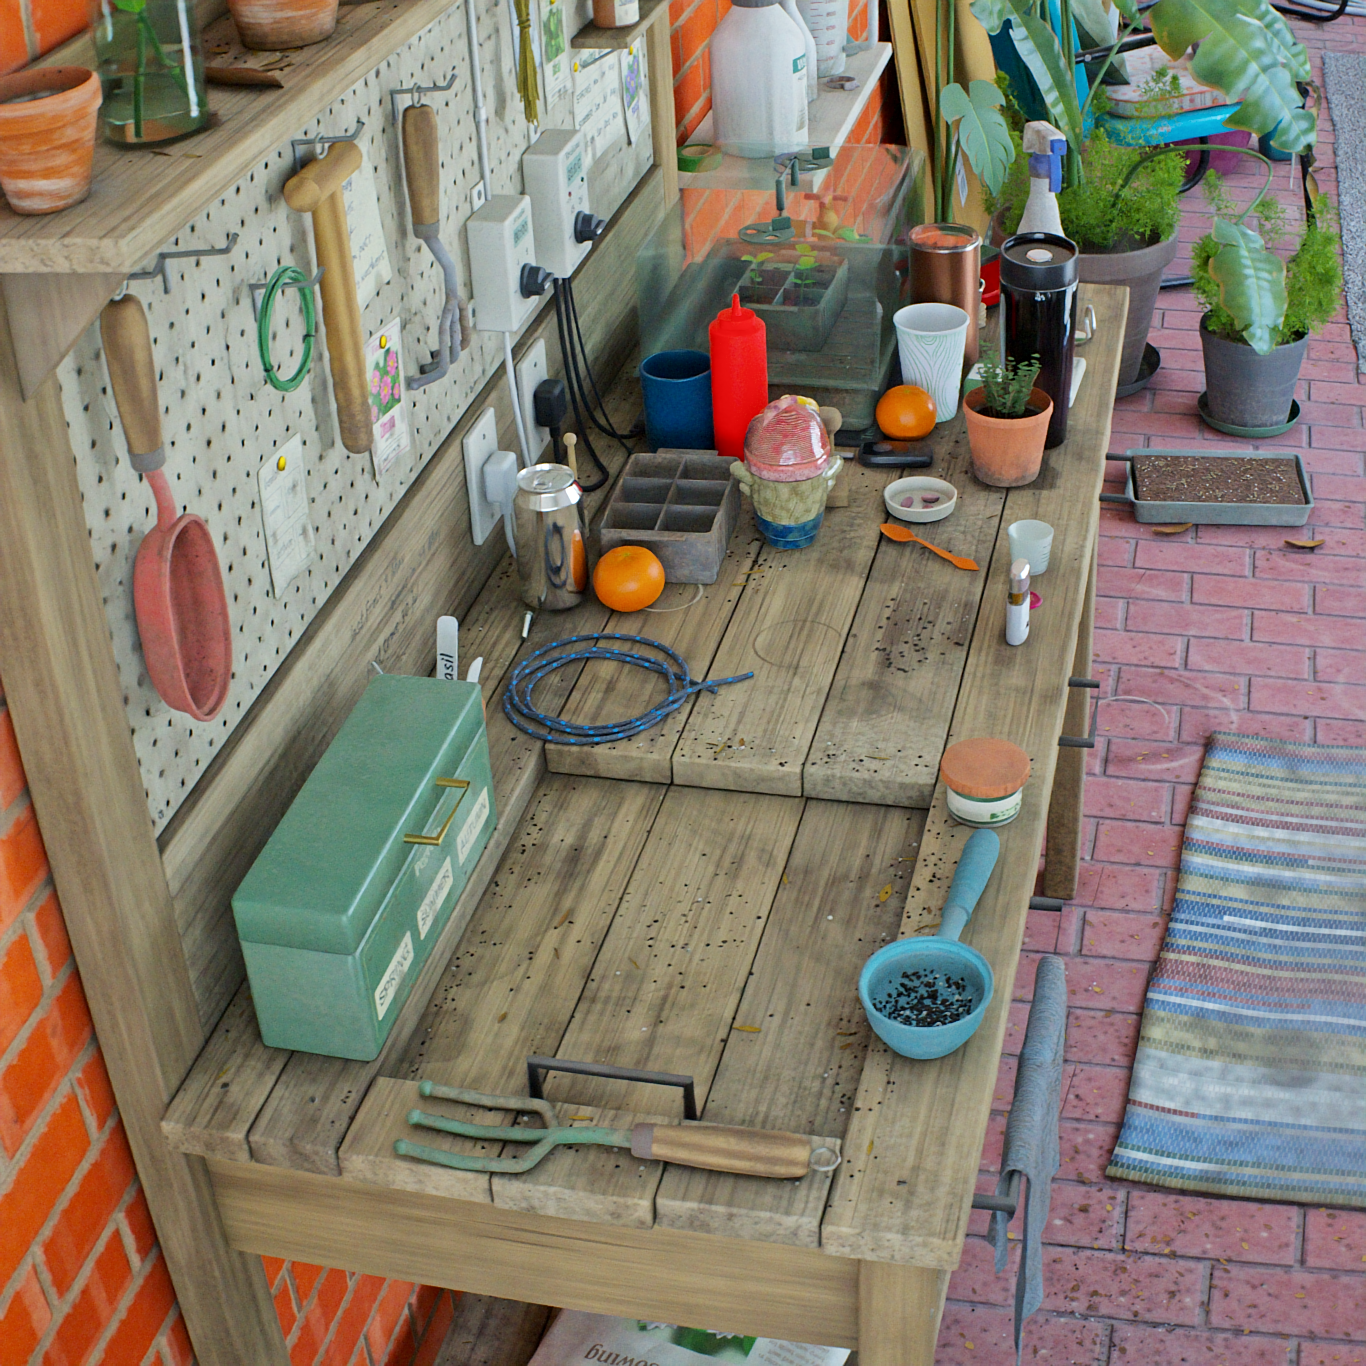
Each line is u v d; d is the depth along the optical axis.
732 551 2.087
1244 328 4.166
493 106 1.991
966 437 2.271
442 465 1.923
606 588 1.978
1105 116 4.691
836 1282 1.450
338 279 1.607
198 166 1.187
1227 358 4.105
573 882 1.717
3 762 1.322
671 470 2.155
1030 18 3.911
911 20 4.483
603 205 2.377
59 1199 1.432
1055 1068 1.677
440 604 1.950
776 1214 1.366
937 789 1.747
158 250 1.380
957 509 2.139
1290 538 3.843
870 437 2.272
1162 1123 2.619
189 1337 1.643
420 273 1.853
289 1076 1.494
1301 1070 2.685
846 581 2.031
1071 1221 2.504
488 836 1.714
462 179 1.931
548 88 2.138
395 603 1.838
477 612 2.017
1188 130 4.648
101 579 1.351
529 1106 1.449
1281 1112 2.623
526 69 1.991
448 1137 1.438
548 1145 1.413
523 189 2.102
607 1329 2.032
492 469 1.992
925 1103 1.444
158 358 1.398
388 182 1.759
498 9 1.975
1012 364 2.187
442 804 1.600
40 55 1.271
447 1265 1.537
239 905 1.450
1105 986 2.857
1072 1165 2.582
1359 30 6.641
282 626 1.639
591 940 1.655
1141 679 3.478
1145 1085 2.679
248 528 1.563
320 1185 1.522
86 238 1.101
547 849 1.755
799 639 1.949
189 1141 1.461
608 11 2.209
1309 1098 2.640
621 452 2.279
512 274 1.969
